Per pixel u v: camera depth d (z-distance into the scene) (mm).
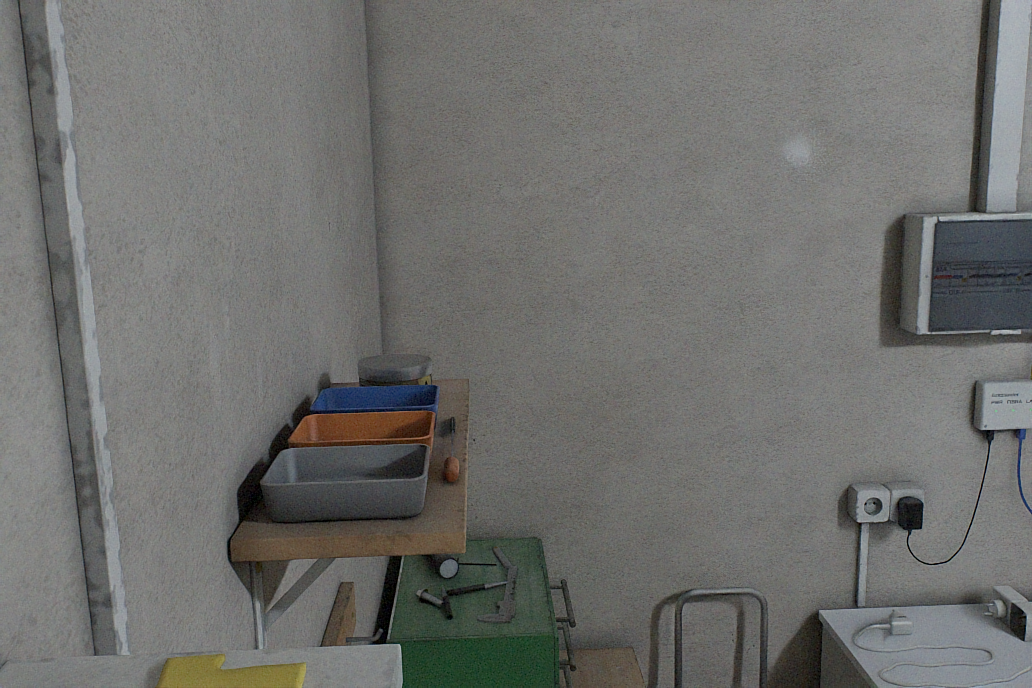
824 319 1857
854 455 1912
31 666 365
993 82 1749
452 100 1753
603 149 1780
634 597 1954
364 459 801
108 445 450
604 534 1925
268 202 866
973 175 1814
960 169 1811
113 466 485
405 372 1039
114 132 501
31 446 398
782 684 2003
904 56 1767
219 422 683
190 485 611
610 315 1840
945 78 1777
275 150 904
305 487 709
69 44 448
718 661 1988
